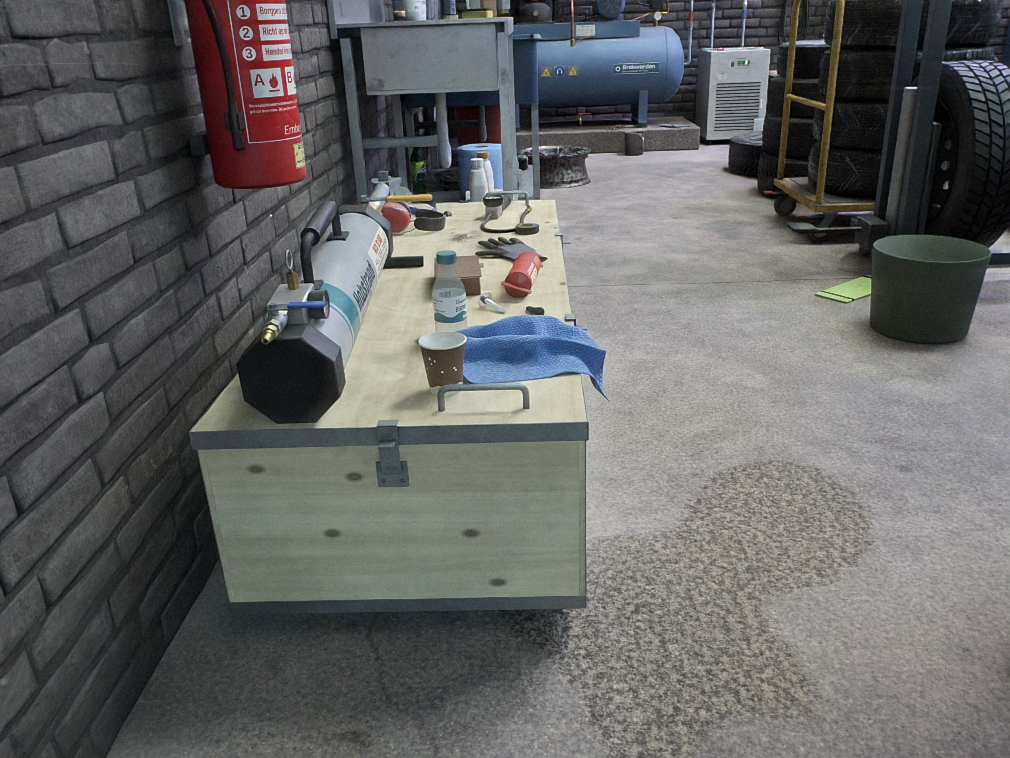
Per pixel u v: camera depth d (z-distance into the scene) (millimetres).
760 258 3150
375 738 1102
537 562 1216
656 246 3370
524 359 1310
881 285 2329
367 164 2909
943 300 2233
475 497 1174
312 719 1136
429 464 1154
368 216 1571
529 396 1158
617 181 4714
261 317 1754
